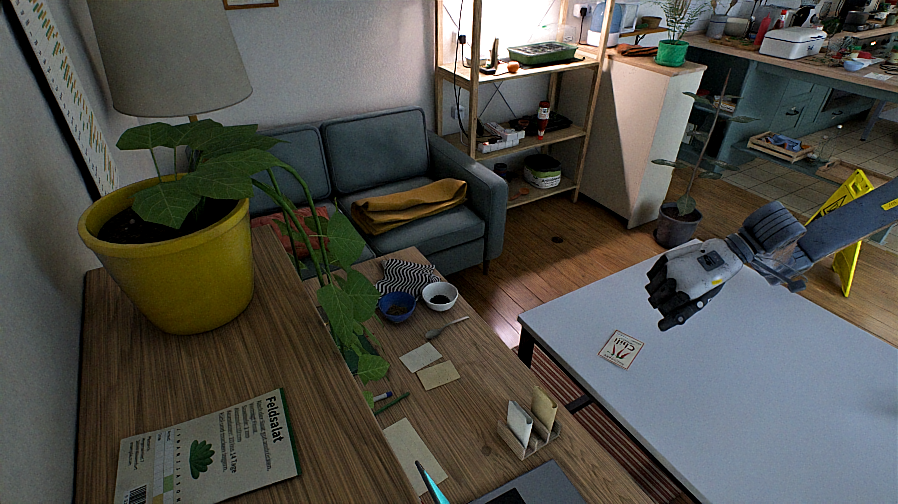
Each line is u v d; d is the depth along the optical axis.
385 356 1.167
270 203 2.281
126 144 0.416
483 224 2.328
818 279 2.649
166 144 0.422
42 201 0.455
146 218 0.318
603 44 2.726
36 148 0.492
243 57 2.196
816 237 1.215
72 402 0.369
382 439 0.350
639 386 1.076
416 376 1.117
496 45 2.521
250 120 2.352
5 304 0.313
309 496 0.316
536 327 1.228
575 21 3.064
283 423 0.357
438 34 2.571
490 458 0.950
